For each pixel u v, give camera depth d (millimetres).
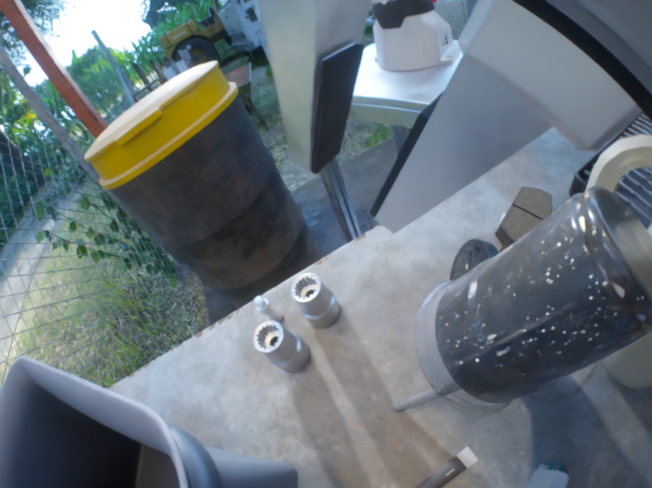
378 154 1807
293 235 1128
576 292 70
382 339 208
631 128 218
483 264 135
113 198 1261
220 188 791
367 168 1750
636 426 96
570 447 113
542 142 271
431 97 362
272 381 214
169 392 235
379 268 246
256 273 1068
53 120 861
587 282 66
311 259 1294
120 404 78
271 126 2657
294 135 59
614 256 58
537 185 239
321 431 180
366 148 1900
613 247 58
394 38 415
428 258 236
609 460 94
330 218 1581
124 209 1332
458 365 127
